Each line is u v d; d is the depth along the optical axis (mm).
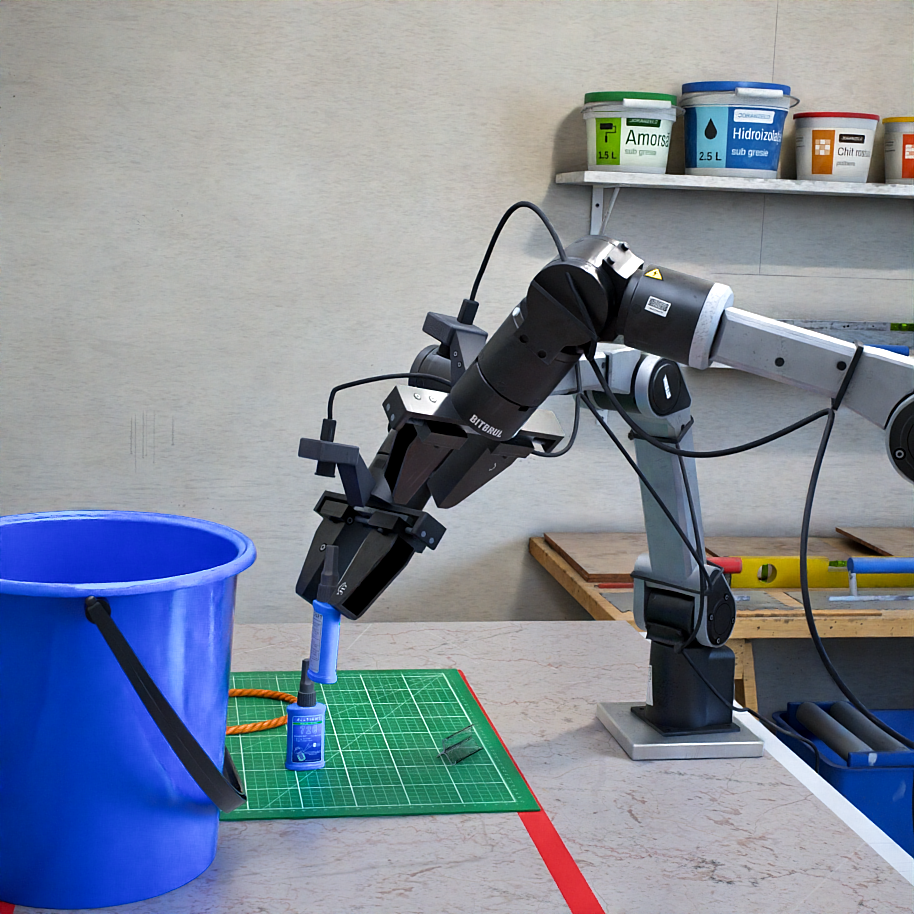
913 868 1338
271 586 2808
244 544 1282
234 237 2698
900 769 2561
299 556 2807
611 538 2797
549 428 1149
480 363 1078
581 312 1005
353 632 2019
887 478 2975
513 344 1053
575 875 1290
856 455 2957
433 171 2737
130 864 1199
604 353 1425
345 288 2744
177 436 2736
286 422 2764
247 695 1722
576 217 2793
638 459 1563
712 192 2827
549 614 2905
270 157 2686
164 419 2728
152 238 2675
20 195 2627
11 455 2694
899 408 945
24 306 2657
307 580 1258
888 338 2883
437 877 1277
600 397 1484
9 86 2596
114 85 2624
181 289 2697
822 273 2887
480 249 2773
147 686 1126
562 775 1524
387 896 1237
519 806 1432
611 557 2637
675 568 1589
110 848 1189
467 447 1149
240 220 2695
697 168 2663
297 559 2808
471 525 2852
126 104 2632
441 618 2871
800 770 1572
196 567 1352
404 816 1404
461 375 1121
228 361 2730
